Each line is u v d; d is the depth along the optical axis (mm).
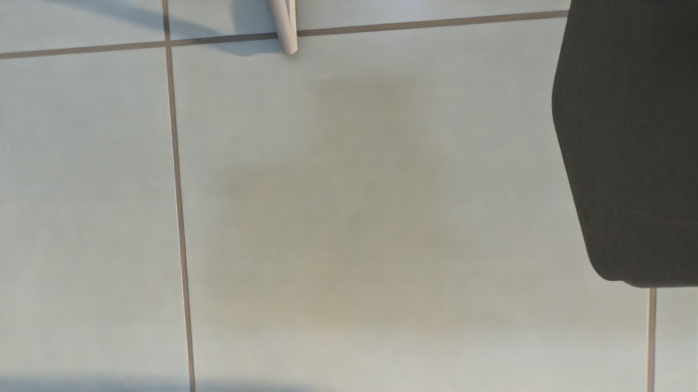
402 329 207
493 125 193
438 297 204
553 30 187
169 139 213
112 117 216
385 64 197
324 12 198
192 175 213
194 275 218
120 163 218
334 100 201
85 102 217
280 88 204
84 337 229
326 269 209
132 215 219
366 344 210
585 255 194
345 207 205
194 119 211
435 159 198
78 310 228
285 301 213
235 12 203
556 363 200
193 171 213
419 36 194
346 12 197
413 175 200
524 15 188
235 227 213
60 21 215
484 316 202
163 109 212
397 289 206
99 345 229
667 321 192
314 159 205
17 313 233
